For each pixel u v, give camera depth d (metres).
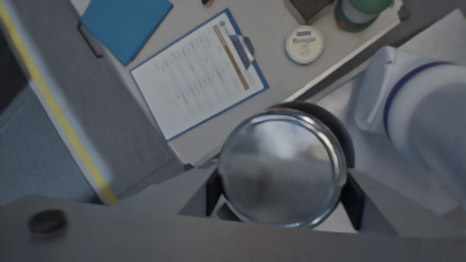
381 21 0.580
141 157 1.558
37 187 1.813
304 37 0.578
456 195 0.228
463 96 0.264
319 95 1.162
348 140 0.146
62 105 1.639
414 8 1.138
